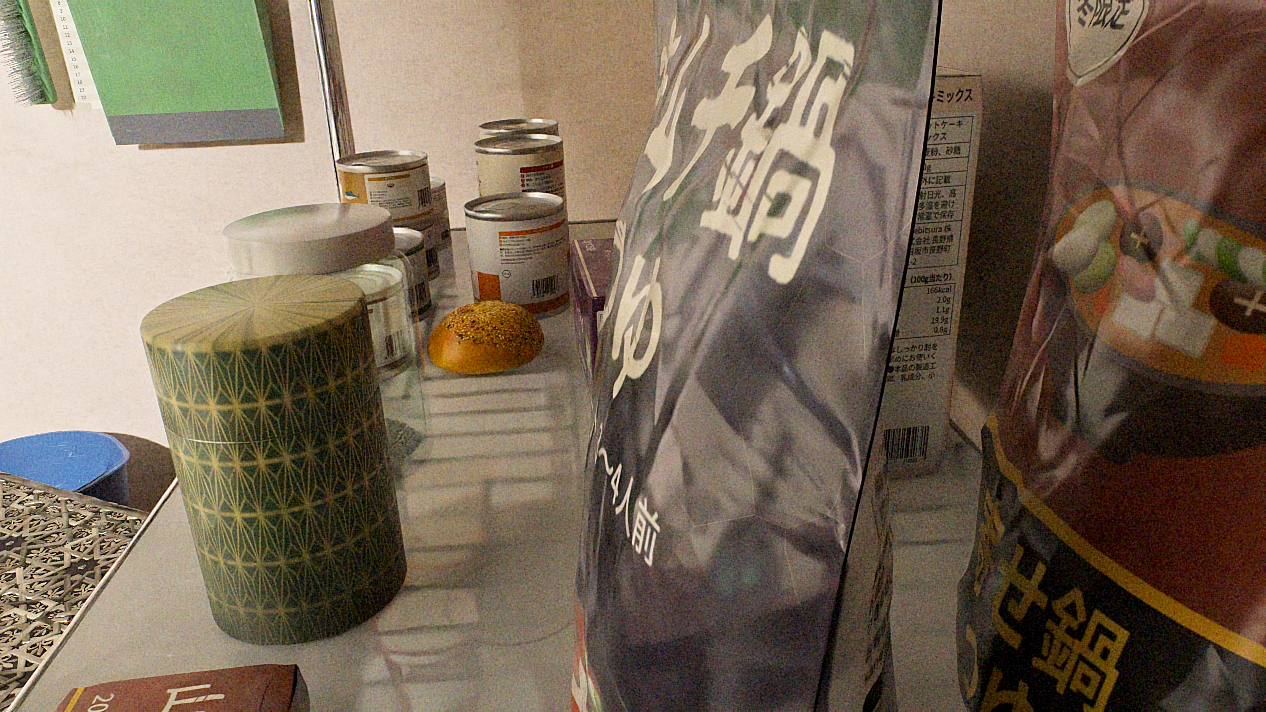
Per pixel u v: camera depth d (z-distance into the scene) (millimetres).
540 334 601
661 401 152
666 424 150
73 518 936
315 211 453
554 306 682
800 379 120
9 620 786
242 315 326
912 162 96
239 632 350
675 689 158
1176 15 205
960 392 546
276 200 1384
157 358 311
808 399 120
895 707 190
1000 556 232
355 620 356
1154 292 191
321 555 339
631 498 163
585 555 205
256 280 365
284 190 1379
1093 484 201
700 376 140
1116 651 195
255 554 332
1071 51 245
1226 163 176
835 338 114
